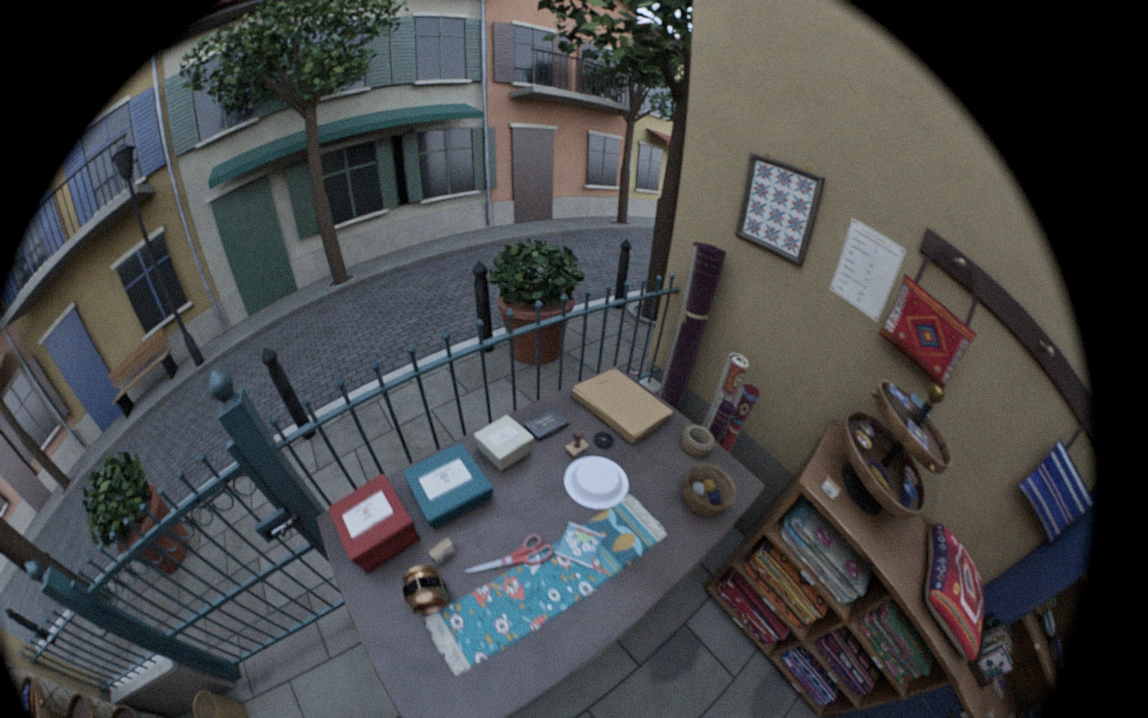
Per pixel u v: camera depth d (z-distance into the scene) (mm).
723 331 1258
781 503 999
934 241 291
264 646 1136
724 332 1256
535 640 678
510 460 956
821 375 944
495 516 871
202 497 618
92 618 335
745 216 848
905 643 524
